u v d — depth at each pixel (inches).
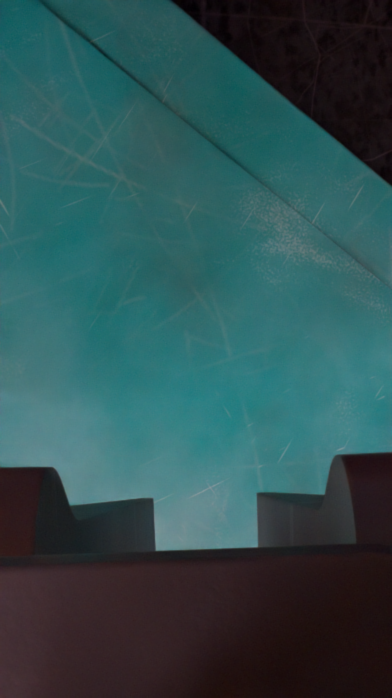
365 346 10.27
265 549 4.49
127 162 9.66
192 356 10.08
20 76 9.40
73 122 9.53
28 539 6.03
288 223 9.95
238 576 4.42
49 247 9.72
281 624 4.44
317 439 10.39
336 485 6.36
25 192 9.60
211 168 9.77
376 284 10.17
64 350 9.92
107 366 10.00
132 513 8.26
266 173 9.85
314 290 10.10
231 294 10.01
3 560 4.50
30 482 6.18
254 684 4.47
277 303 10.08
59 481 6.50
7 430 9.99
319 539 6.85
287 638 4.45
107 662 4.47
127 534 8.09
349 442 10.44
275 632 4.44
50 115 9.50
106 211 9.72
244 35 11.94
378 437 10.47
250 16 11.91
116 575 4.43
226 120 9.71
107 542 7.53
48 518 6.28
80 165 9.61
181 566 4.42
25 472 6.24
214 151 9.74
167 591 4.43
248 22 11.92
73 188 9.64
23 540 6.03
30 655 4.47
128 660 4.46
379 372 10.34
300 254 10.02
